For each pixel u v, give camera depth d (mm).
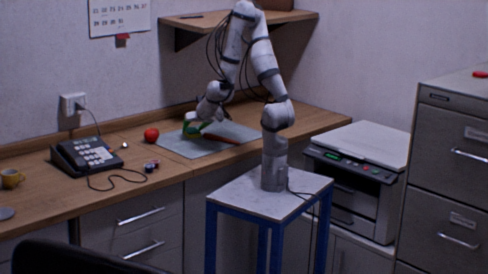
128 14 2714
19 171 2367
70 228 2219
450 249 2205
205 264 2448
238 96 3301
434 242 2243
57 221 2076
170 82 2991
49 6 2456
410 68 2879
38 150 2561
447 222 2189
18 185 2254
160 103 2983
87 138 2528
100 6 2607
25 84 2475
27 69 2464
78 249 1396
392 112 2996
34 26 2436
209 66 3139
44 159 2483
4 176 2196
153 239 2434
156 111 2940
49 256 1404
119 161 2431
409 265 2346
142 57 2836
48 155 2522
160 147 2654
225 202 2313
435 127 2141
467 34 2660
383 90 3004
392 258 2511
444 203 2181
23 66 2449
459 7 2658
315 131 2952
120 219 2290
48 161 2466
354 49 3065
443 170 2156
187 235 2562
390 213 2513
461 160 2102
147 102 2926
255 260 2932
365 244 2589
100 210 2214
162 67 2932
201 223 2602
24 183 2271
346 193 2631
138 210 2339
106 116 2786
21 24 2397
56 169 2398
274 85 2370
